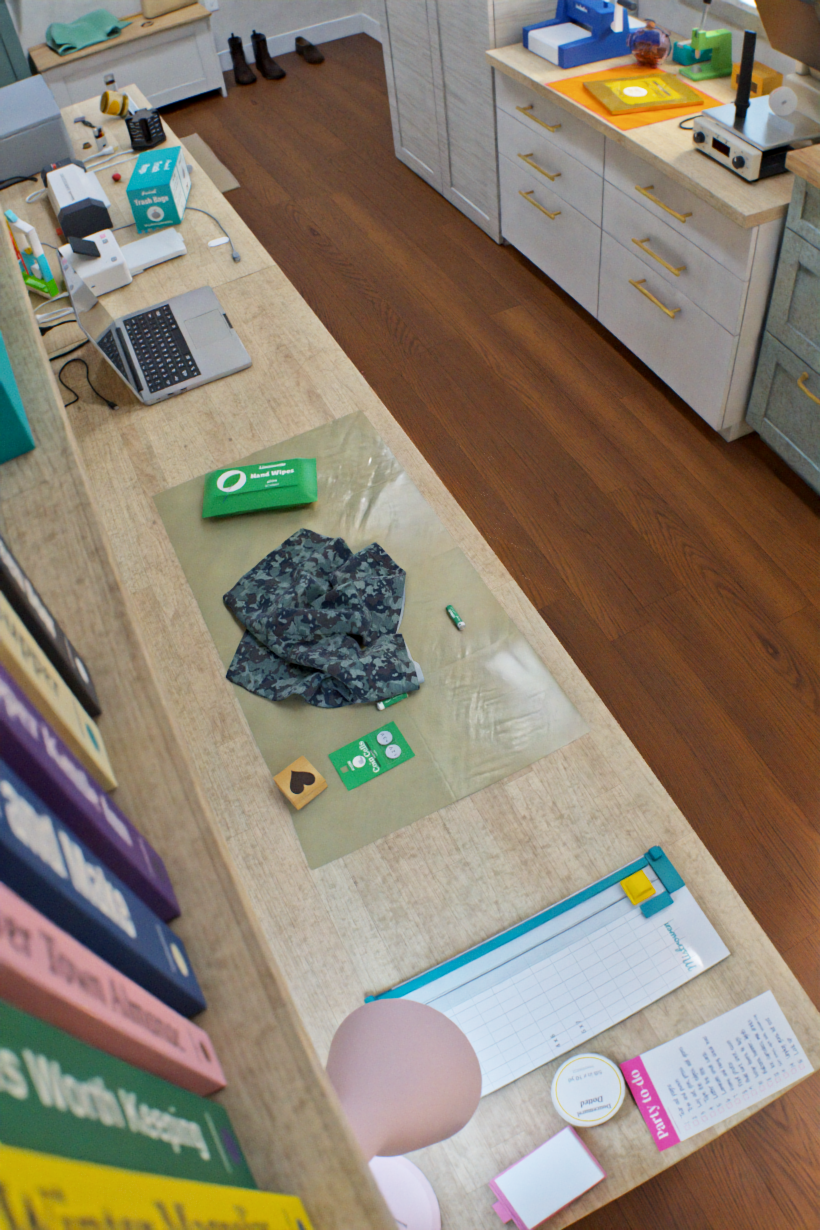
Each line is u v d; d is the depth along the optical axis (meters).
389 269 3.207
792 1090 1.549
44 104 2.365
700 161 2.078
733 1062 0.940
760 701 2.054
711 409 2.452
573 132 2.440
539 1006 0.996
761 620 2.184
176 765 0.398
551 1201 0.817
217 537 1.481
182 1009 0.322
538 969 1.022
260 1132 0.304
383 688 1.245
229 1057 0.321
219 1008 0.333
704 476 2.478
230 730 1.267
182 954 0.337
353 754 1.224
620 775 1.170
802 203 1.865
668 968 1.004
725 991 0.990
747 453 2.515
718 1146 1.509
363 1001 1.031
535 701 1.246
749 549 2.315
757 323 2.213
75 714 0.372
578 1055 0.950
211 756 1.245
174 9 4.048
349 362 1.713
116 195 2.245
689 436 2.574
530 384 2.764
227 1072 0.318
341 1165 0.295
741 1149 1.499
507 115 2.722
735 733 2.014
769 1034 0.953
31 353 0.594
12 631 0.321
